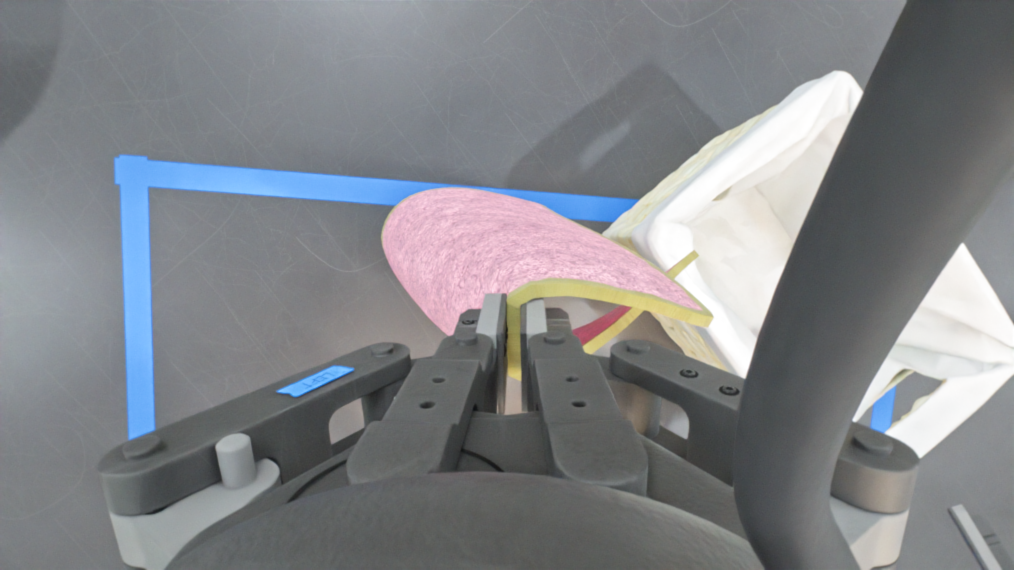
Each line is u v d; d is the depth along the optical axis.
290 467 0.102
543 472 0.082
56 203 0.416
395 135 0.435
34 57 0.402
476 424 0.095
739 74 0.458
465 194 0.361
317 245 0.440
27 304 0.423
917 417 0.366
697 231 0.457
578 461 0.070
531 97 0.443
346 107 0.429
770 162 0.361
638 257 0.236
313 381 0.109
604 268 0.186
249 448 0.090
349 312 0.450
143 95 0.413
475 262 0.216
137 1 0.404
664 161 0.461
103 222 0.421
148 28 0.407
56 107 0.408
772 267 0.463
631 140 0.456
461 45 0.432
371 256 0.446
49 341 0.428
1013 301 0.512
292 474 0.102
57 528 0.448
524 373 0.138
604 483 0.066
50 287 0.423
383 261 0.447
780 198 0.436
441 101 0.436
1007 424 0.529
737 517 0.072
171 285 0.432
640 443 0.073
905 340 0.409
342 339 0.452
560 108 0.446
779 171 0.368
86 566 0.454
